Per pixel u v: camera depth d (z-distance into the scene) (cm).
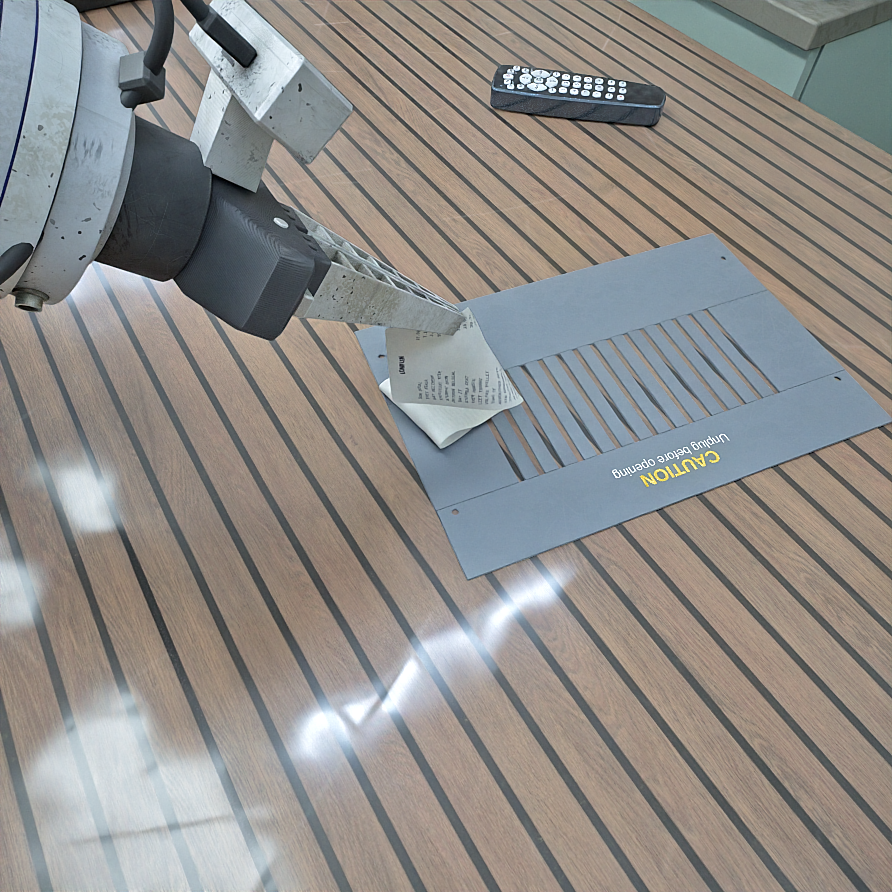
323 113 22.9
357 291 31.1
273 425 47.6
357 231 59.5
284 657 38.4
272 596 40.5
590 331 52.7
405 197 62.3
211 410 48.3
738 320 53.6
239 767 35.2
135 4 83.3
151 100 21.9
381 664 38.3
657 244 59.0
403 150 66.5
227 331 52.6
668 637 39.4
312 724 36.4
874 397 49.7
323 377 50.1
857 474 45.9
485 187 63.3
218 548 42.2
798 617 40.1
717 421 47.9
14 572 41.2
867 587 41.3
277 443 46.7
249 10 24.8
